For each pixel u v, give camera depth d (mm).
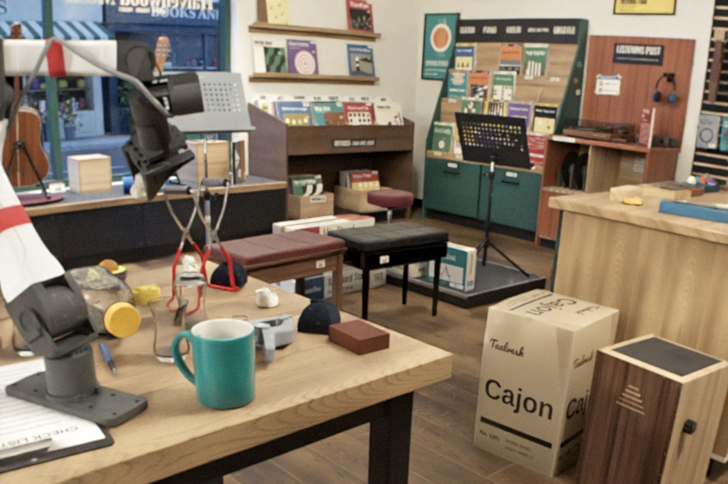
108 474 749
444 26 6440
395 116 6291
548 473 2351
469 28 6112
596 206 2380
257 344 1085
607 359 2083
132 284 1390
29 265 798
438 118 6443
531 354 2264
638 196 2600
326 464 2368
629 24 5163
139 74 1071
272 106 5501
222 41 5479
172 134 1212
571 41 5438
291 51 5783
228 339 843
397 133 6203
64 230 4358
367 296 3531
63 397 840
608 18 5272
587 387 2339
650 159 4887
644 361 2027
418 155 7127
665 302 2314
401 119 6342
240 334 913
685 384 1906
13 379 929
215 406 877
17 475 714
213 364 853
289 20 5634
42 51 1017
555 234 5597
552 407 2267
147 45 1067
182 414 867
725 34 4606
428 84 6784
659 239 2271
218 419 859
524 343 2270
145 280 1419
